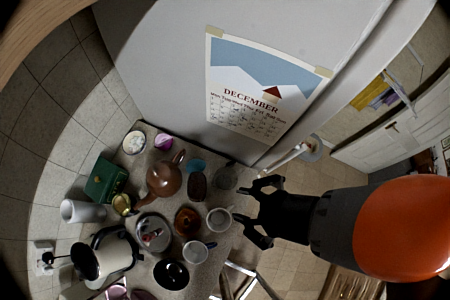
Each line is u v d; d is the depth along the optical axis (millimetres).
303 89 221
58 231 237
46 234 176
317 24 124
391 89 696
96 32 220
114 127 479
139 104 498
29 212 124
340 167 1739
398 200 71
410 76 531
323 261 1207
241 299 887
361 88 164
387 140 1061
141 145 527
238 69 237
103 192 362
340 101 204
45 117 177
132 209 386
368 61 124
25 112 109
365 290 530
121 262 294
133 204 394
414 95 606
